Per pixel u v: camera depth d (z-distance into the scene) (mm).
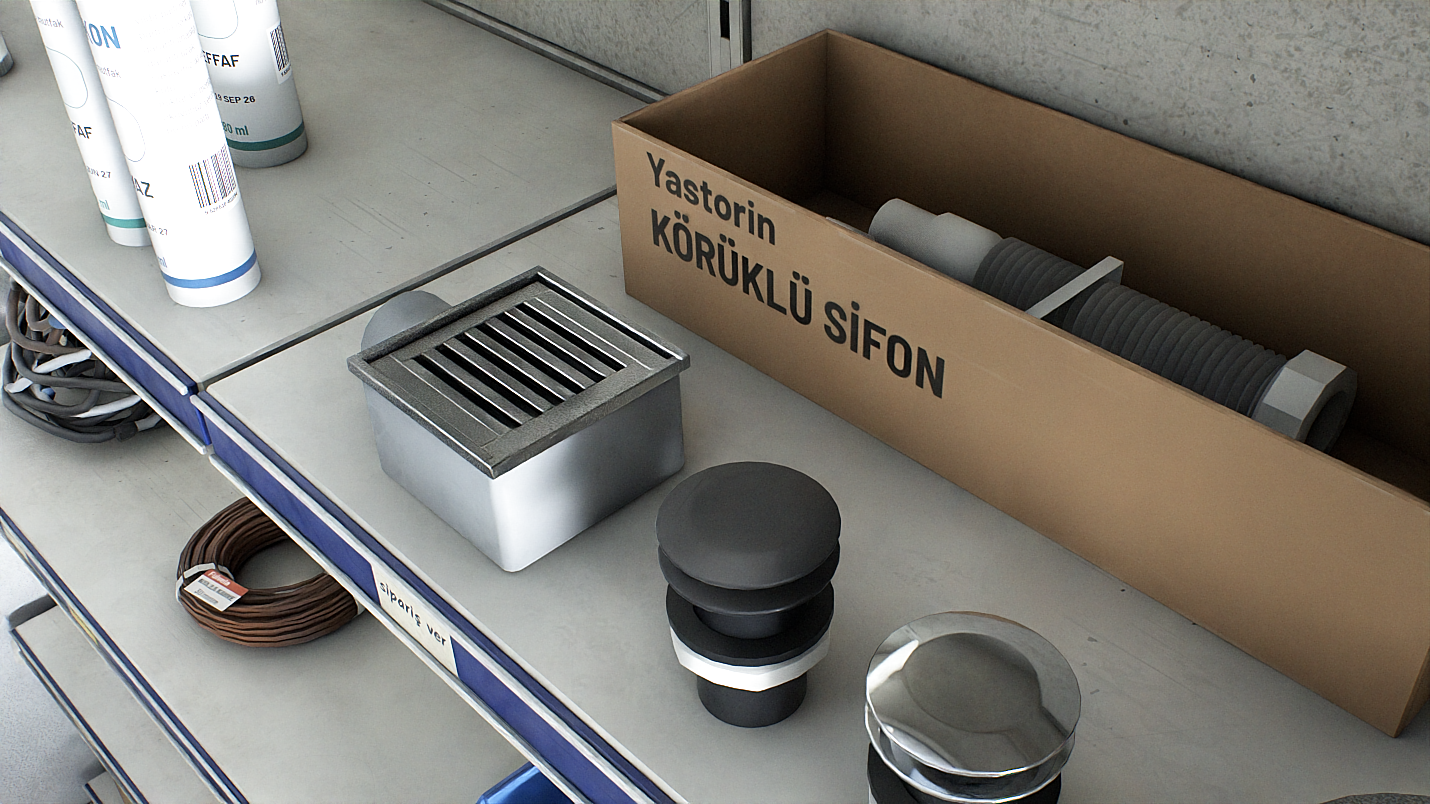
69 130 927
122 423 1450
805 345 655
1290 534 497
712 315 700
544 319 632
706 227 671
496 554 581
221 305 754
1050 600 563
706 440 650
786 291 647
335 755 1147
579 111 927
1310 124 605
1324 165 608
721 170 647
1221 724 512
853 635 552
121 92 680
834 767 502
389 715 1178
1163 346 619
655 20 899
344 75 983
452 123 918
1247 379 599
